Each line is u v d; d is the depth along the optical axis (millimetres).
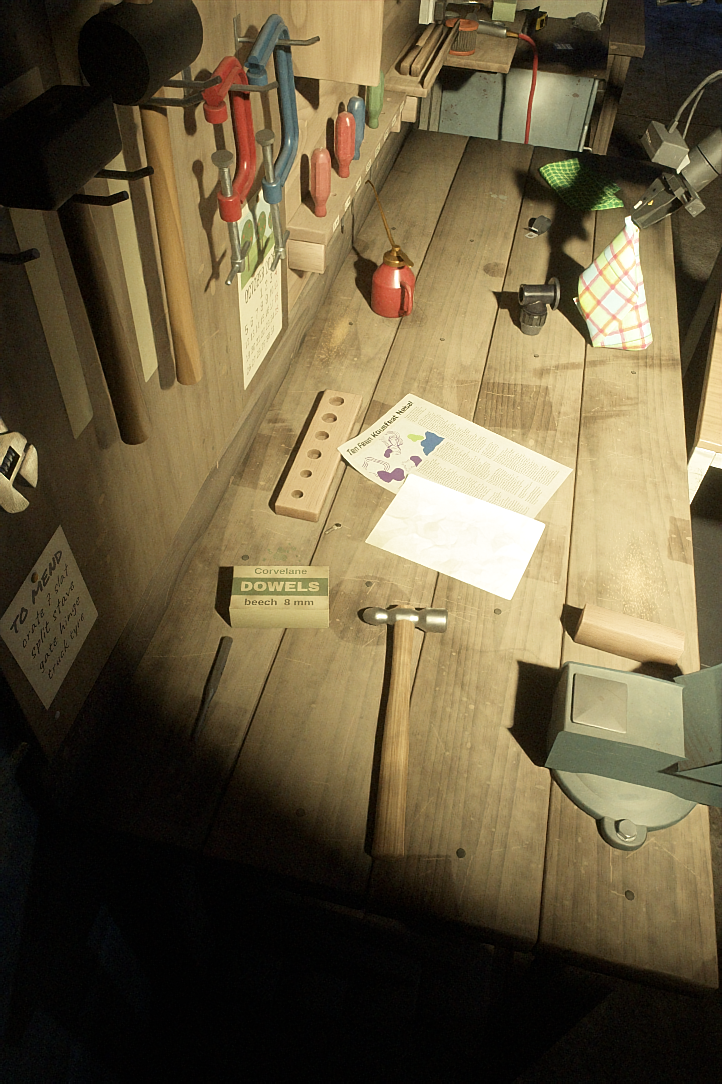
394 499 1142
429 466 1193
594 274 1356
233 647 960
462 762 872
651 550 1098
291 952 1377
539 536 1106
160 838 801
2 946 793
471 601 1024
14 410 572
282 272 1156
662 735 799
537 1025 1062
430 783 854
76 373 646
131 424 642
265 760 863
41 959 892
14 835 772
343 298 1501
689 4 6346
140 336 746
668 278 1607
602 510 1147
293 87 880
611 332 1403
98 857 1001
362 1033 1450
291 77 870
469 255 1633
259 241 1025
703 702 811
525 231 1716
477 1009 1331
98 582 765
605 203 1806
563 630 1005
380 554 1071
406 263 1361
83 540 717
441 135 2053
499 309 1500
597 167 1962
